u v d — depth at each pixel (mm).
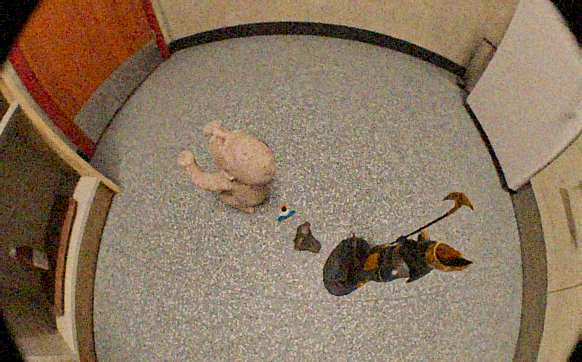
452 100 674
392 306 321
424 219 406
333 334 302
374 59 781
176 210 417
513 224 377
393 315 312
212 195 435
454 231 387
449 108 633
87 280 273
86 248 297
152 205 422
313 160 478
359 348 284
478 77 605
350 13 735
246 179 231
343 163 475
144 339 260
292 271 362
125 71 596
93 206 341
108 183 382
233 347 285
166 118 577
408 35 762
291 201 429
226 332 300
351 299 334
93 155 527
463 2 348
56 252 210
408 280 169
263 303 333
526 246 302
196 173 280
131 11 392
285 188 443
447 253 112
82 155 457
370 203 426
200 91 639
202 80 682
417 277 148
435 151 505
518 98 275
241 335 299
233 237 392
